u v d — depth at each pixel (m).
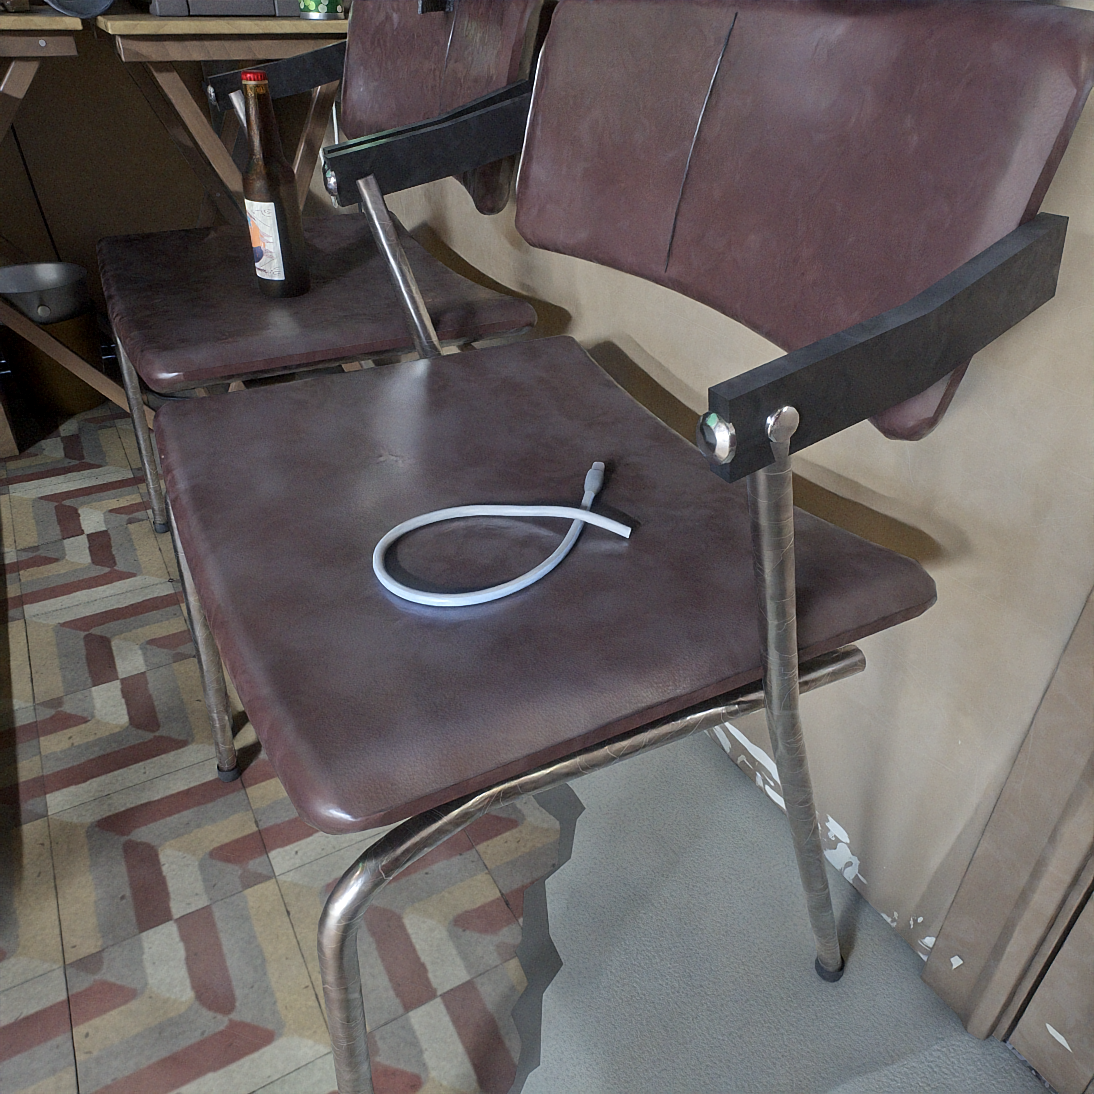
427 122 0.830
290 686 0.494
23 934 0.877
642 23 0.709
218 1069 0.776
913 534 0.744
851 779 0.895
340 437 0.753
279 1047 0.792
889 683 0.813
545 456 0.743
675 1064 0.784
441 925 0.891
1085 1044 0.725
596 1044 0.797
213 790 1.029
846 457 0.787
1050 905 0.700
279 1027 0.806
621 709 0.483
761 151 0.627
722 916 0.904
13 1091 0.760
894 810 0.852
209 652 0.933
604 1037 0.802
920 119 0.500
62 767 1.055
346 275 1.149
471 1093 0.762
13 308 1.435
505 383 0.846
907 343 0.402
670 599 0.560
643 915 0.904
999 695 0.710
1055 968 0.731
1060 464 0.615
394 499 0.681
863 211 0.540
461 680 0.492
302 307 1.029
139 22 1.193
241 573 0.596
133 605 1.315
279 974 0.847
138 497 1.572
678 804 1.022
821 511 0.833
